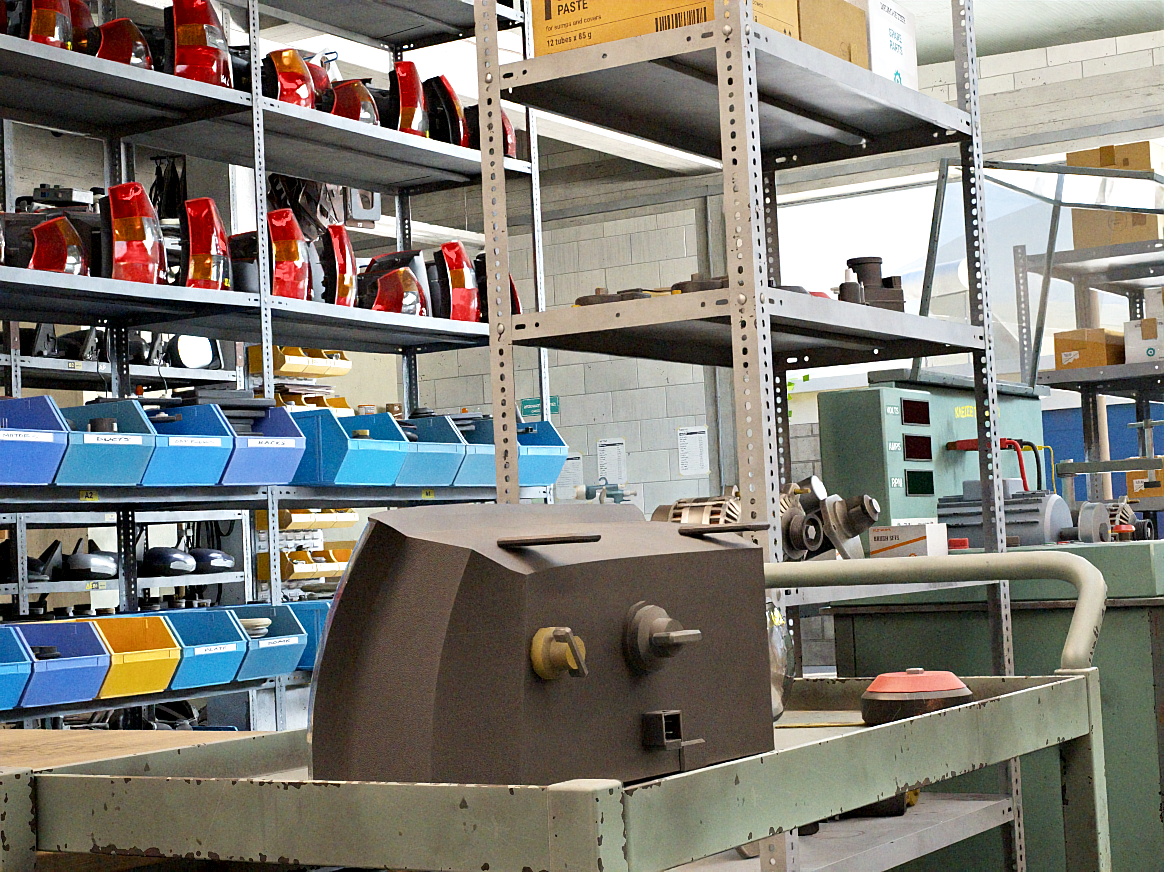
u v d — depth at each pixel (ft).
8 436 15.926
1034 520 13.144
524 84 9.835
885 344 11.984
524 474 22.400
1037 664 12.137
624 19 9.798
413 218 45.216
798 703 5.852
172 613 18.719
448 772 3.823
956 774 4.588
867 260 11.405
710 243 41.078
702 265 41.229
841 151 12.206
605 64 9.588
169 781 3.914
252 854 3.797
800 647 12.287
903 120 11.710
